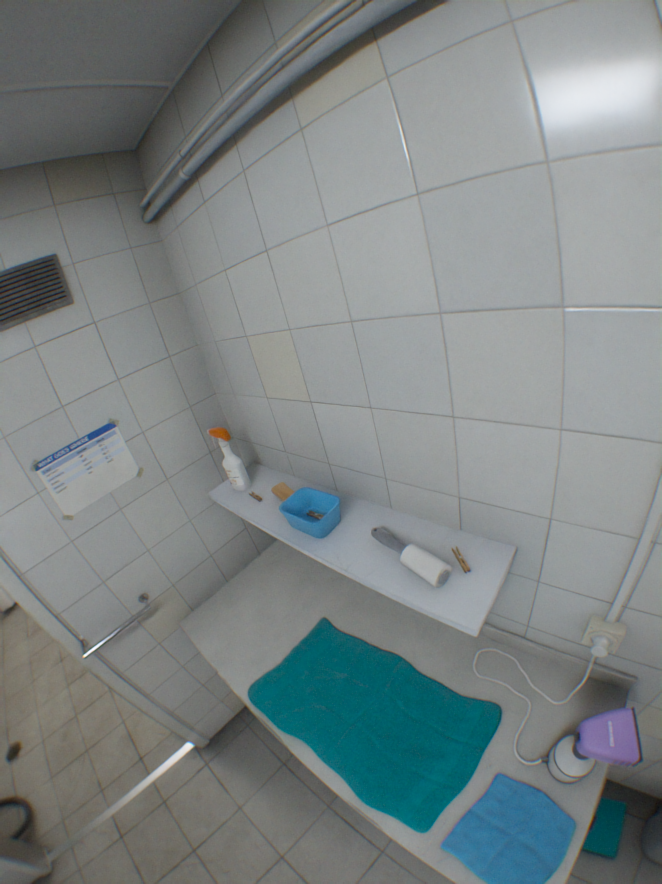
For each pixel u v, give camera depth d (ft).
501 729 2.001
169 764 4.134
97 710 5.145
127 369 3.338
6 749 4.117
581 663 2.081
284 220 2.153
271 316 2.752
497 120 1.078
